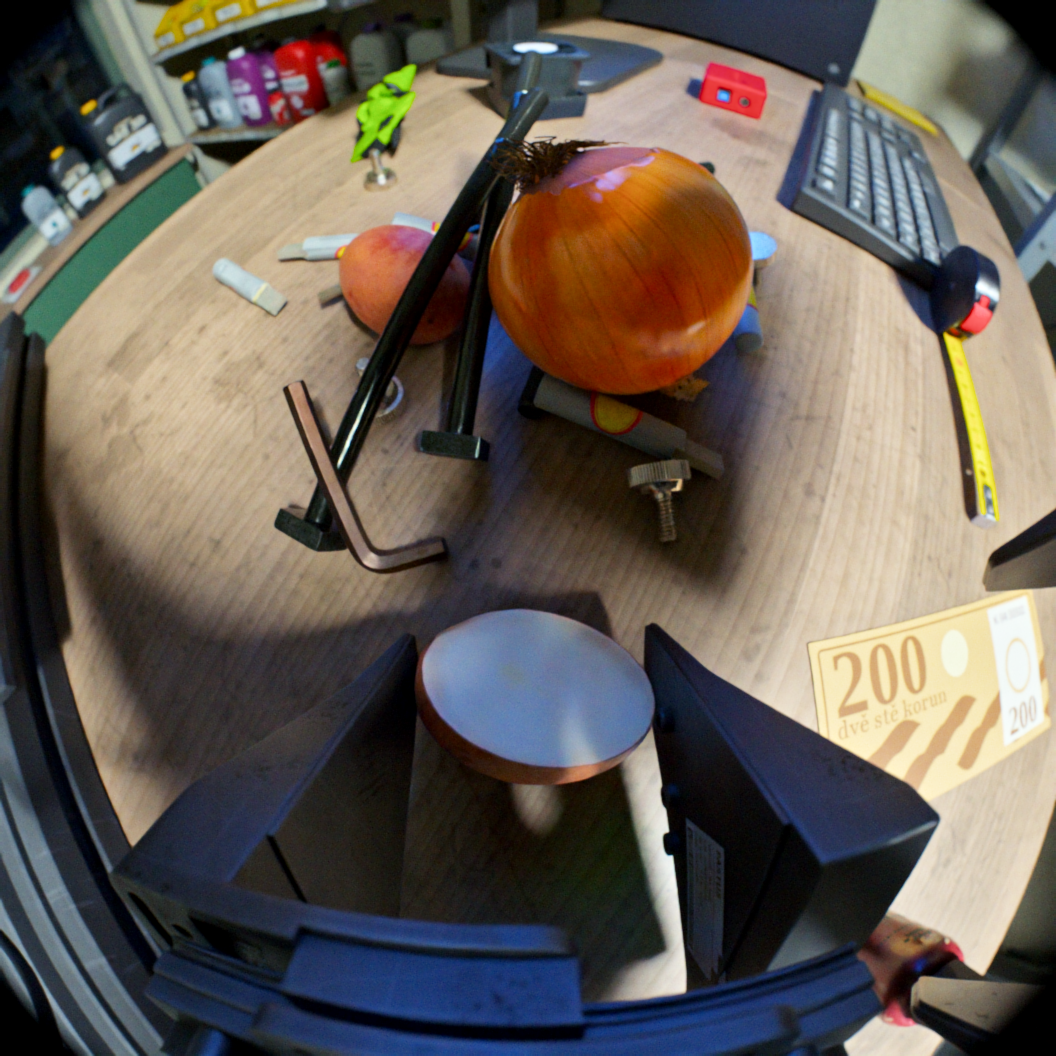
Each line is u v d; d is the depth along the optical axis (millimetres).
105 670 127
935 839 101
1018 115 269
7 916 53
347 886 61
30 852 66
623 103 269
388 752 88
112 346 186
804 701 124
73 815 92
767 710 69
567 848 112
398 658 100
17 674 97
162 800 112
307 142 257
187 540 145
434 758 121
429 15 673
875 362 172
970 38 221
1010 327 194
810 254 199
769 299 183
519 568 141
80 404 173
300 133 267
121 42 516
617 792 117
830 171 203
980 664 122
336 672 130
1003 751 108
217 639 133
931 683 122
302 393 116
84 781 102
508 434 157
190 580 140
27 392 163
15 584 120
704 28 369
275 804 51
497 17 269
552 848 112
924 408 164
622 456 154
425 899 106
